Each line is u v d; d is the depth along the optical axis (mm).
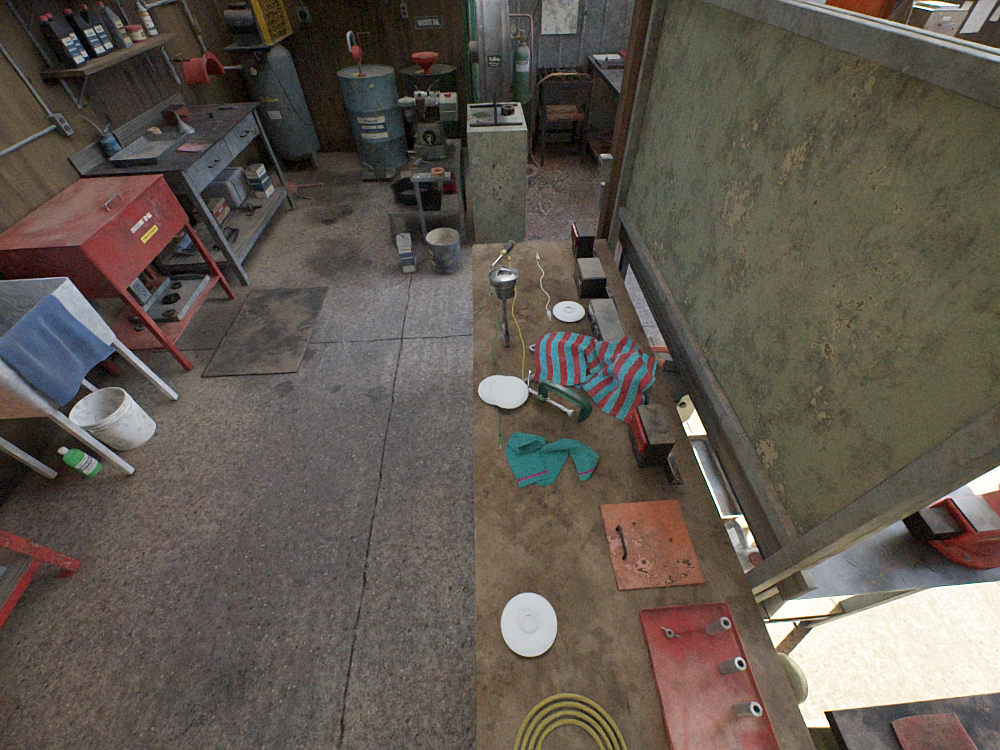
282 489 2035
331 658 1565
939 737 756
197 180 2664
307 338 2751
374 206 4013
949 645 1558
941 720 772
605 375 1309
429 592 1717
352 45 4202
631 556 986
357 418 2319
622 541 978
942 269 537
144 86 2963
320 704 1472
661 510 1061
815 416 773
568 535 1027
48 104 2281
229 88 3993
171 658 1567
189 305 2662
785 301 836
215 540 1870
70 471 2113
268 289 3123
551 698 806
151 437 2249
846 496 711
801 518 823
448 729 1423
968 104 494
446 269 3195
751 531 1068
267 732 1420
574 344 1379
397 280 3190
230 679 1522
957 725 766
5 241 1920
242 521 1928
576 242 1755
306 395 2435
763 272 899
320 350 2686
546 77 4024
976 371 504
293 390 2462
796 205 790
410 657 1565
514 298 1661
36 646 1593
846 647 1563
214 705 1471
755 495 1002
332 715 1451
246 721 1440
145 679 1522
